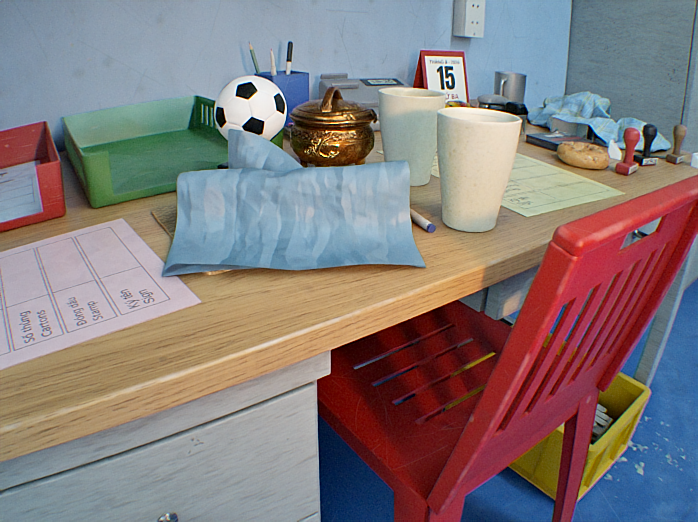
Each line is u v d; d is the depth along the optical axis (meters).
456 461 0.495
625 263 0.471
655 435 1.185
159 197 0.571
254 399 0.360
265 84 0.520
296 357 0.340
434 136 0.586
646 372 1.080
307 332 0.338
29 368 0.282
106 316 0.341
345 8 1.023
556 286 0.350
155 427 0.318
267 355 0.325
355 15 1.043
